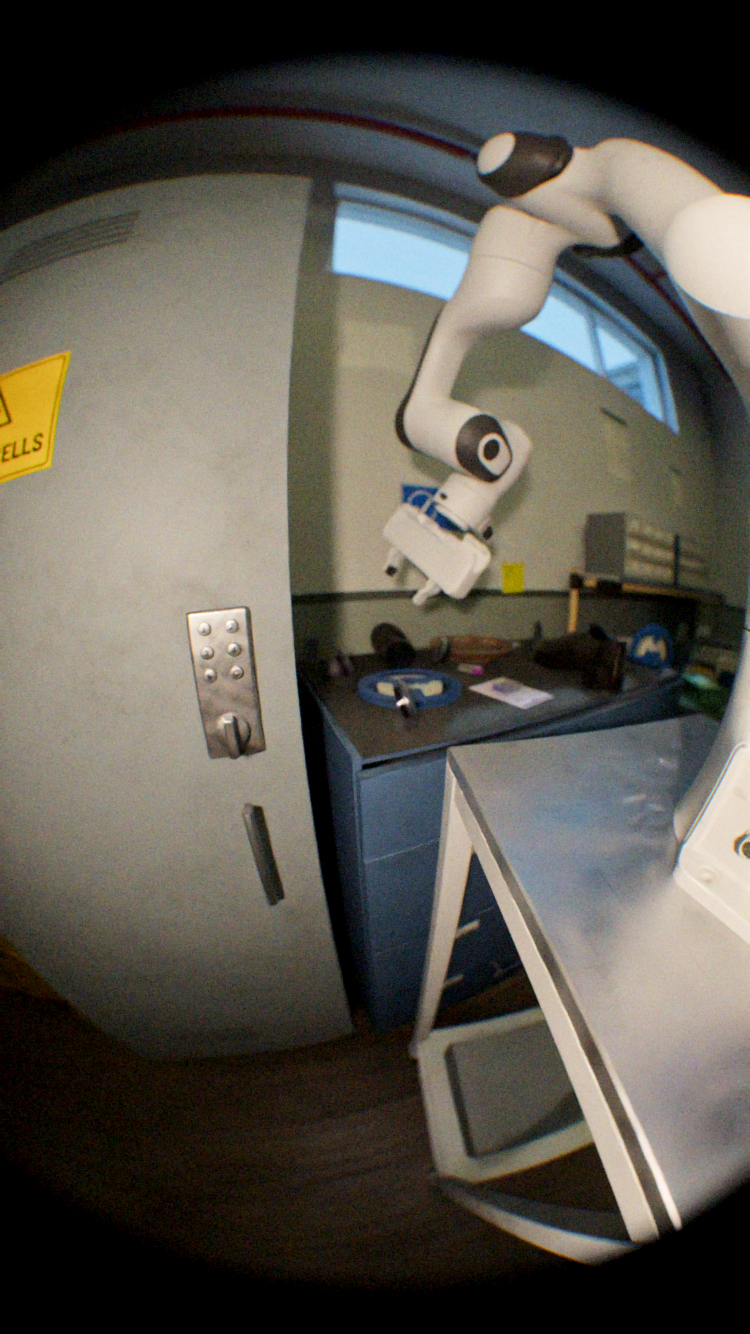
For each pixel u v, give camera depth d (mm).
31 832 271
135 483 250
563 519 1044
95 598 263
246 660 324
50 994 483
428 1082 419
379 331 673
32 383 159
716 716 628
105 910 329
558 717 769
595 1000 90
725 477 1474
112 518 250
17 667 238
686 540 1091
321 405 695
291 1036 554
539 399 894
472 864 507
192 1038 451
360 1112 425
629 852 171
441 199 505
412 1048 561
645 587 998
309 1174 227
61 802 284
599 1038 72
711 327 62
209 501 283
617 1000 86
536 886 162
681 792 215
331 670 673
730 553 1616
